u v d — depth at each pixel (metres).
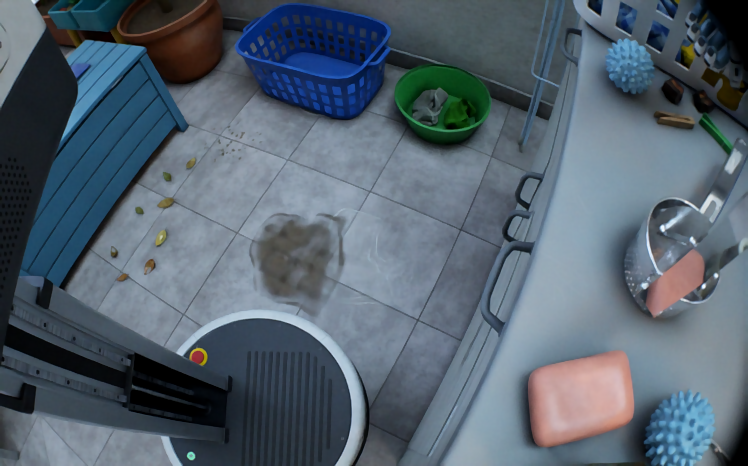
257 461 0.920
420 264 1.338
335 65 1.782
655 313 0.230
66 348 0.480
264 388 0.997
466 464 0.272
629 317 0.289
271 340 1.046
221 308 1.389
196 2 1.635
